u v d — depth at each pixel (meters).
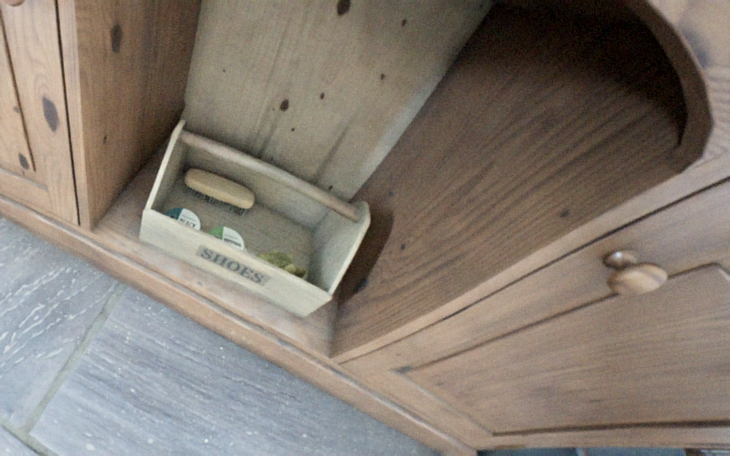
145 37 0.344
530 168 0.105
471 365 0.205
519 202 0.117
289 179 0.376
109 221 0.552
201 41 0.505
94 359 0.527
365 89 0.374
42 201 0.543
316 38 0.365
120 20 0.277
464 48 0.192
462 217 0.196
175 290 0.505
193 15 0.435
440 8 0.184
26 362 0.523
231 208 0.558
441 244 0.227
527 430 0.170
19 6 0.231
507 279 0.126
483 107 0.166
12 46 0.292
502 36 0.123
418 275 0.259
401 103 0.340
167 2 0.335
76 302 0.583
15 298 0.589
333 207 0.359
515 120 0.120
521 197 0.115
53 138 0.384
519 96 0.113
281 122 0.548
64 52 0.261
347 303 0.424
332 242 0.419
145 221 0.474
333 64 0.382
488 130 0.159
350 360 0.371
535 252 0.096
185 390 0.493
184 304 0.525
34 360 0.525
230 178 0.559
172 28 0.396
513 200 0.124
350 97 0.406
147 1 0.295
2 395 0.492
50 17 0.230
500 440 0.215
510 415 0.183
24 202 0.590
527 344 0.131
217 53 0.509
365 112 0.406
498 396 0.188
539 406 0.140
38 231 0.636
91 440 0.454
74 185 0.451
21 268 0.624
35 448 0.447
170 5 0.347
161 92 0.502
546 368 0.119
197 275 0.492
